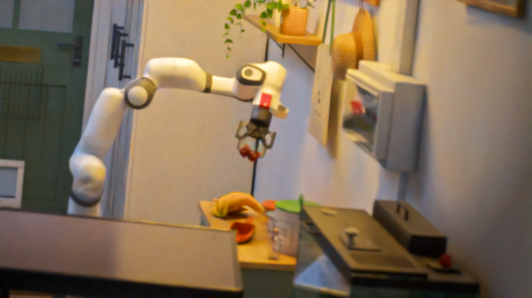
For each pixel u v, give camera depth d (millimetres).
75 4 7510
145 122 6385
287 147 5794
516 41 3212
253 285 4492
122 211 6593
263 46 6425
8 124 7534
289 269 4490
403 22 4043
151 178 6413
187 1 6360
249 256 4526
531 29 3124
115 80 7580
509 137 3202
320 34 5347
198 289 3045
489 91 3366
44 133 7564
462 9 3632
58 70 7531
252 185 6552
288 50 5962
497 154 3271
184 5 6360
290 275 4505
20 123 7542
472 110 3479
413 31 4045
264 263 4478
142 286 3043
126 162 6617
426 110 3871
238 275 3167
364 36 4535
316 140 5248
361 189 4509
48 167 7583
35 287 3040
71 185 7597
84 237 3386
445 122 3689
